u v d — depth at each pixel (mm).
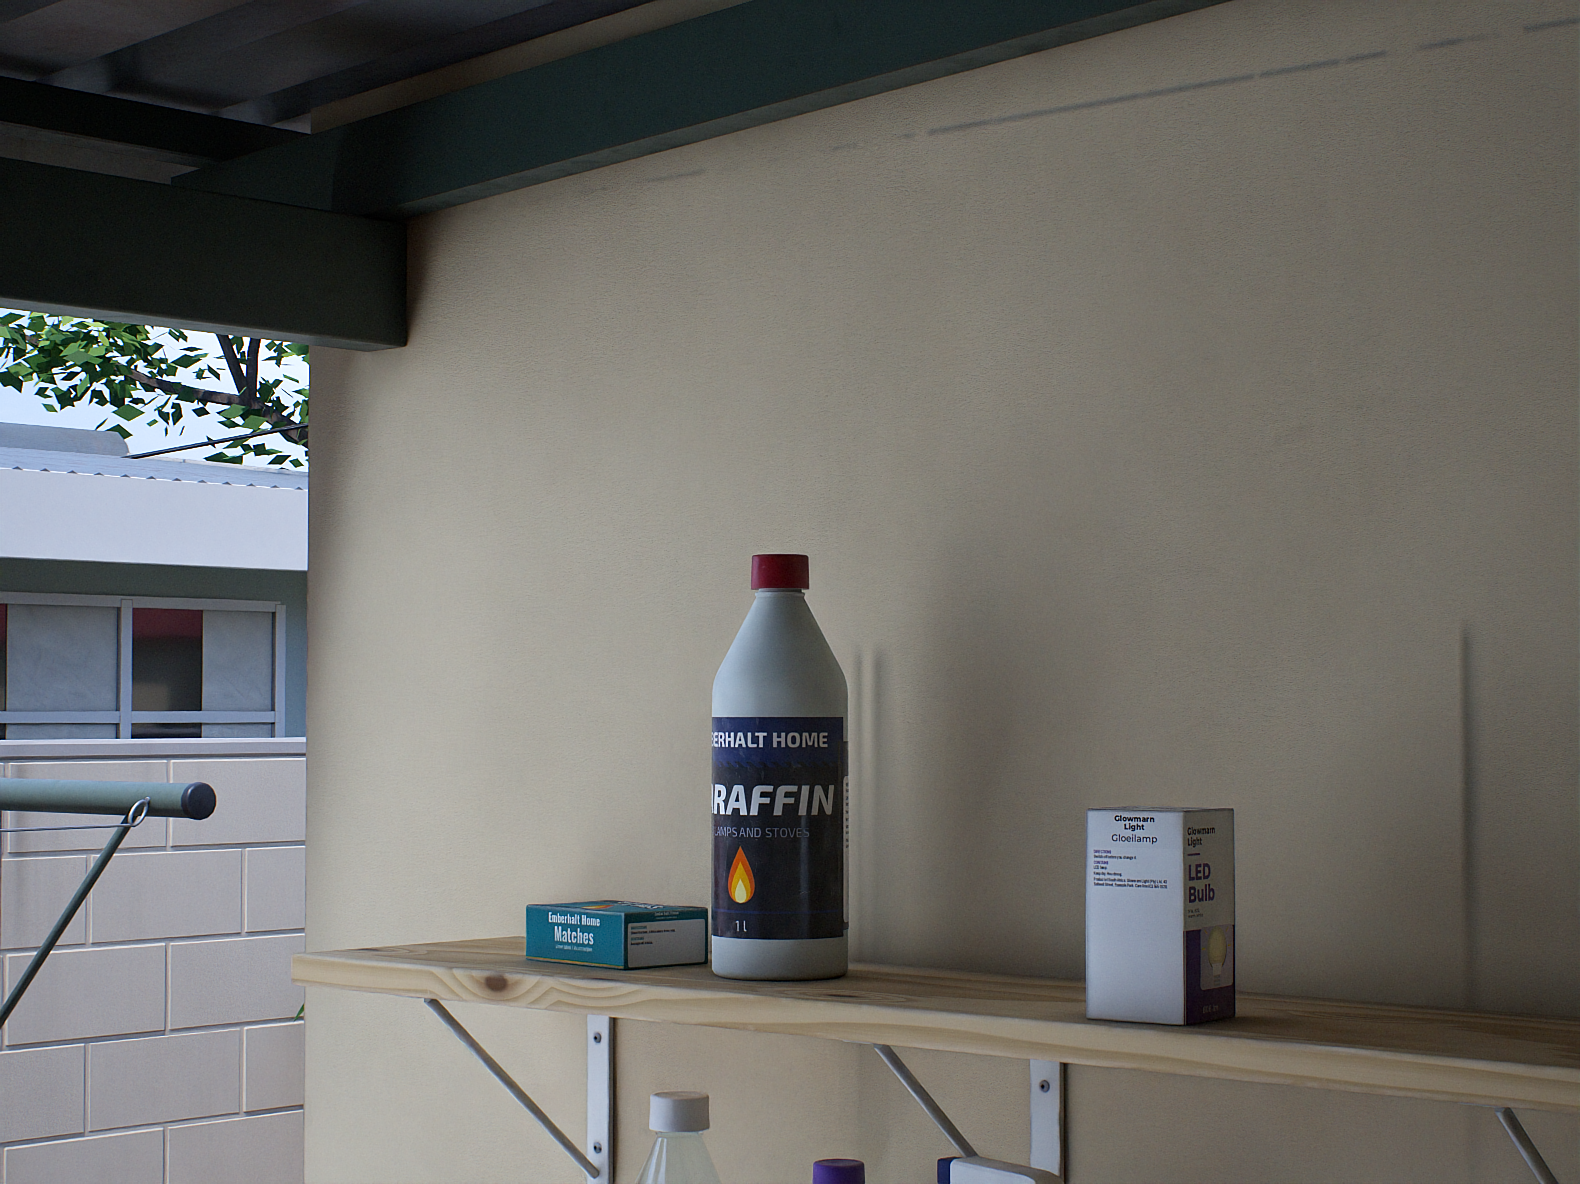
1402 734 1688
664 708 2093
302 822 6442
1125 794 1819
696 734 2071
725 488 2060
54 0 2107
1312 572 1733
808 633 1844
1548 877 1623
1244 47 1777
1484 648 1654
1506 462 1649
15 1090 5877
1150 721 1808
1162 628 1804
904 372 1952
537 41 2207
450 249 2267
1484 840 1651
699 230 2085
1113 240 1839
